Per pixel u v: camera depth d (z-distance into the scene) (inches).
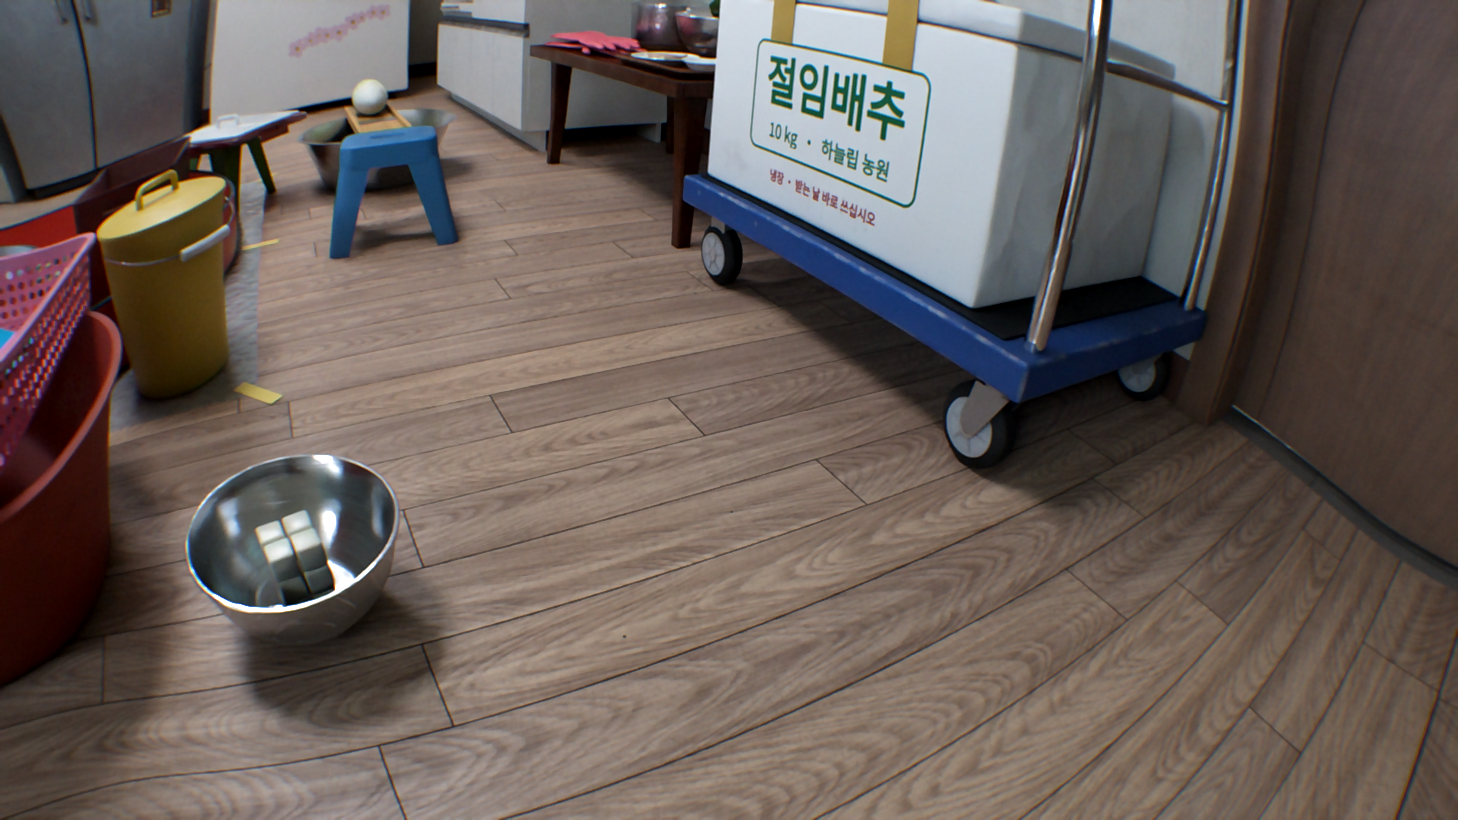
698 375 39.49
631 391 37.69
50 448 25.29
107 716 16.55
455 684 21.89
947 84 29.96
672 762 20.28
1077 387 41.49
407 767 18.94
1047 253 27.57
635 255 53.72
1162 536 29.91
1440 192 24.54
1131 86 31.27
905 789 19.64
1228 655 23.29
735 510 30.38
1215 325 36.67
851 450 34.53
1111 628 25.17
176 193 31.60
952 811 18.88
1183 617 25.43
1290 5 25.67
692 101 50.48
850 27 33.88
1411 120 24.87
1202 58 32.38
